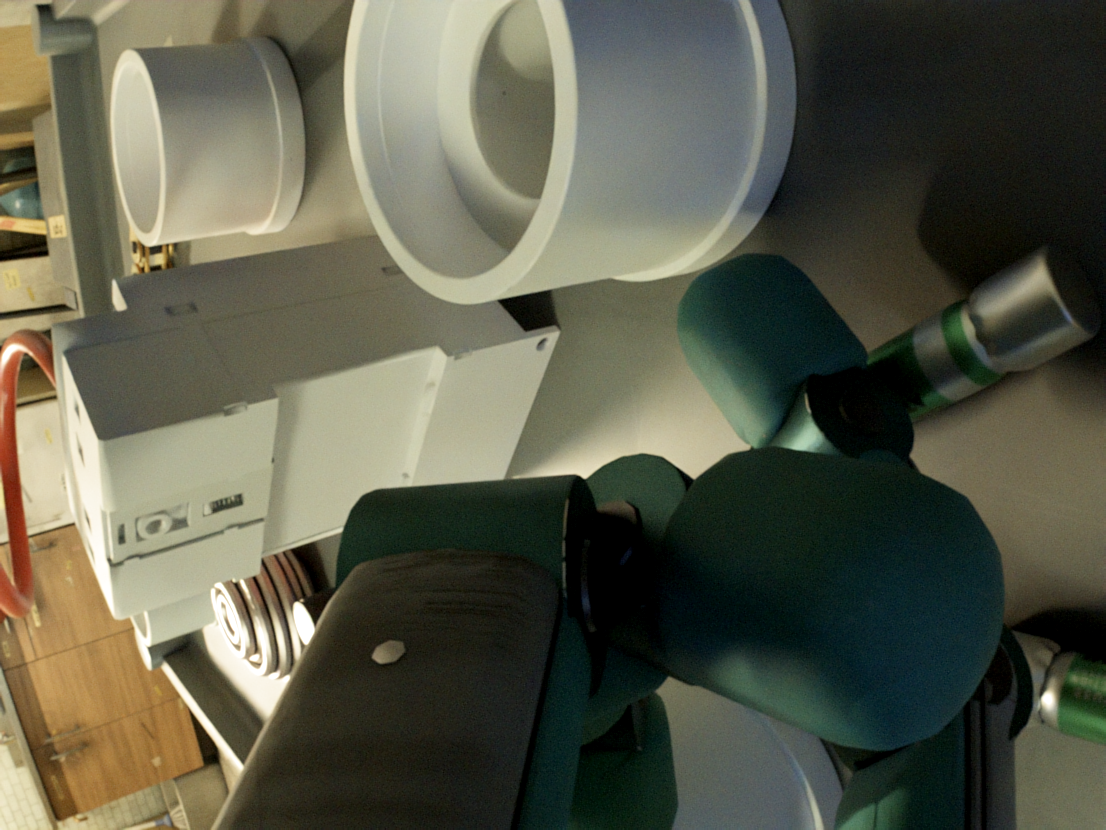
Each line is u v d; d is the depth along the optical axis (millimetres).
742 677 66
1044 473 120
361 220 257
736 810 151
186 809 3984
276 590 335
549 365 204
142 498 155
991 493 128
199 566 179
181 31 344
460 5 154
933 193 125
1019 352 108
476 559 64
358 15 148
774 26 134
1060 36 104
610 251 136
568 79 113
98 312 512
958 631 58
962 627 58
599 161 119
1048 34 105
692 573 68
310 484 190
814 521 62
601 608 76
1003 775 87
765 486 68
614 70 116
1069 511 118
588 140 116
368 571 65
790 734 163
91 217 498
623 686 80
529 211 152
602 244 133
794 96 138
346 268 193
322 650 58
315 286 185
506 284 133
